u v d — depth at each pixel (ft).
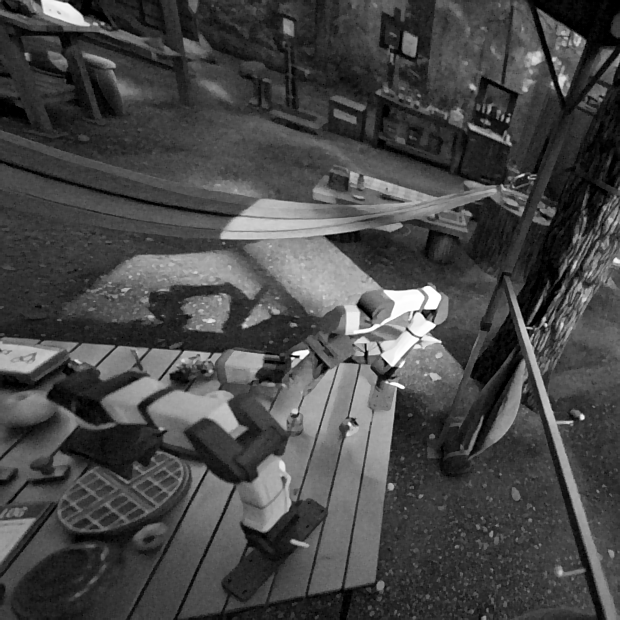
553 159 3.241
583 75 2.858
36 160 4.125
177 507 2.495
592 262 5.809
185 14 11.801
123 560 2.168
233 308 6.751
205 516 2.514
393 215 5.021
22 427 2.514
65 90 9.160
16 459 2.375
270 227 4.735
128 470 2.160
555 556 5.443
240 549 2.448
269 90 15.811
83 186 4.266
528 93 76.686
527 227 3.635
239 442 1.822
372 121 22.100
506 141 19.788
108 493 2.330
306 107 18.862
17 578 1.999
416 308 3.380
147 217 4.328
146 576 2.190
